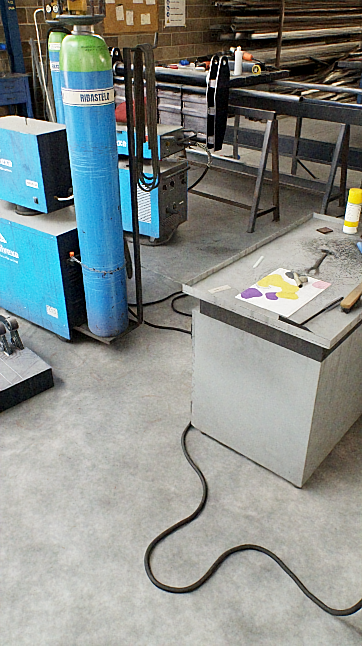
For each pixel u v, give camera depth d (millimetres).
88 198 2508
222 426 2261
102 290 2760
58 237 2679
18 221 2834
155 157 2620
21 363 2679
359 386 2278
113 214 2584
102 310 2823
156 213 4080
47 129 2622
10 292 3161
